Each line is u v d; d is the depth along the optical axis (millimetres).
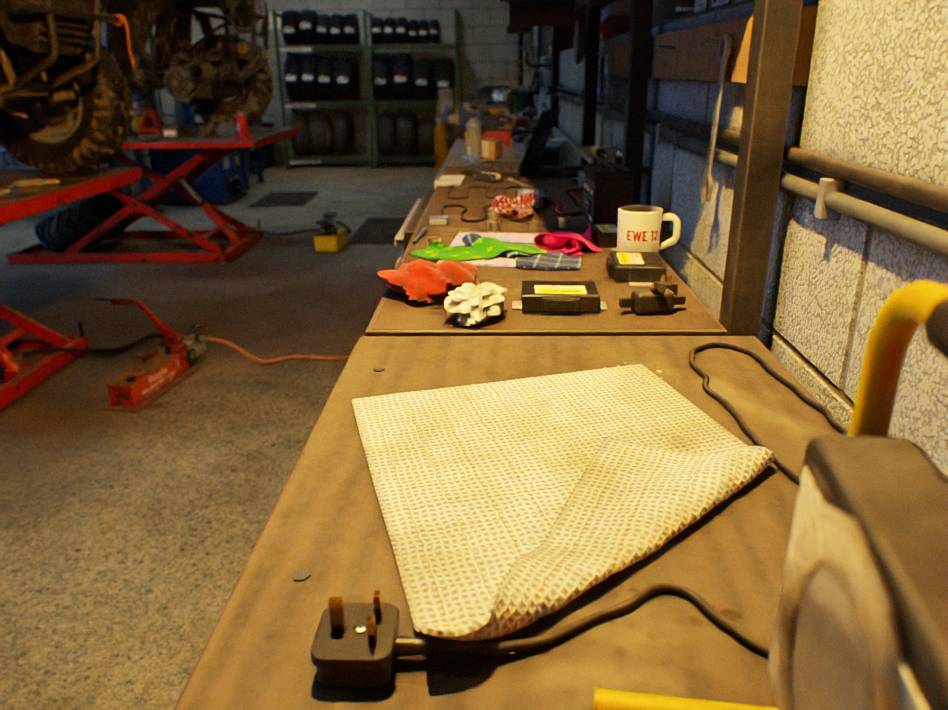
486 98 8421
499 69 10164
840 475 272
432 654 445
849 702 230
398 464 654
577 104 3348
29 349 3549
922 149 674
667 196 1676
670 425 720
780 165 940
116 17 2733
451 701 412
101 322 3956
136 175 3371
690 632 461
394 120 9946
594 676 428
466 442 692
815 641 267
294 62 9640
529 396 787
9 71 2510
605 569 496
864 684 221
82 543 2094
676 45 1506
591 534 544
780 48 890
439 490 613
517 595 454
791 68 898
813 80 905
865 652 222
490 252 1398
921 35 673
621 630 463
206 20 5087
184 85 4620
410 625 469
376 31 9539
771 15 877
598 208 1635
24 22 2378
